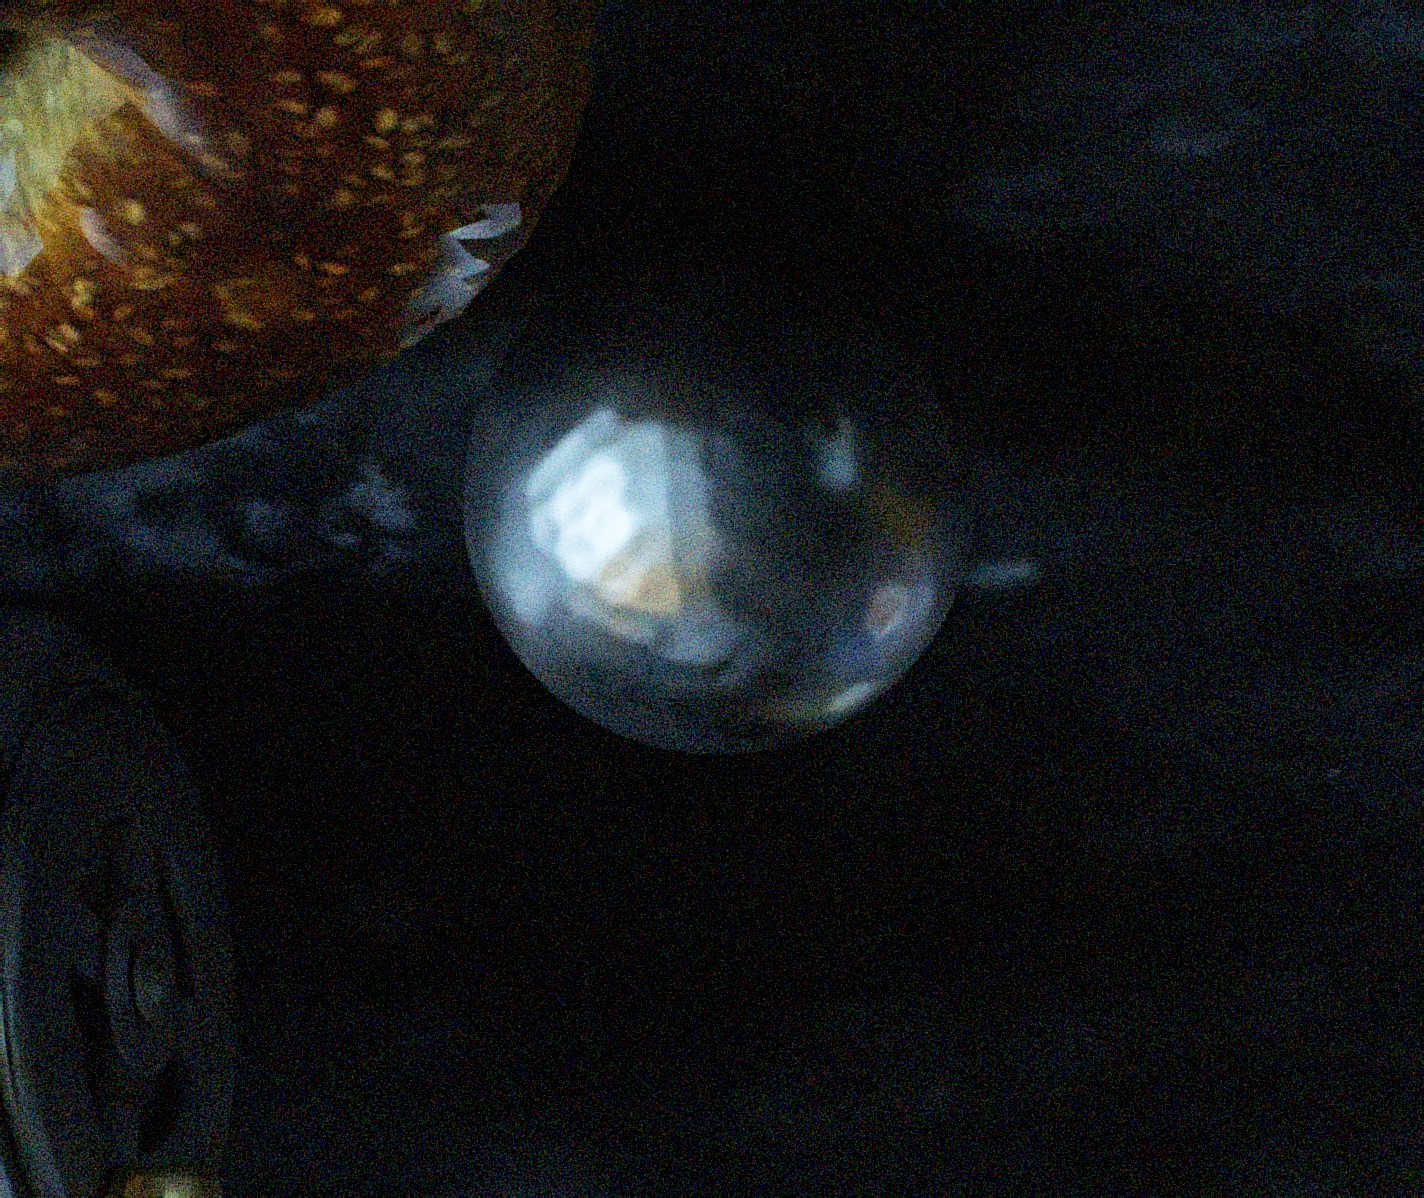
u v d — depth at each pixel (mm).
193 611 397
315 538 379
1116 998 514
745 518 295
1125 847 457
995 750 428
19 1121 341
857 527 298
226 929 393
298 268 273
